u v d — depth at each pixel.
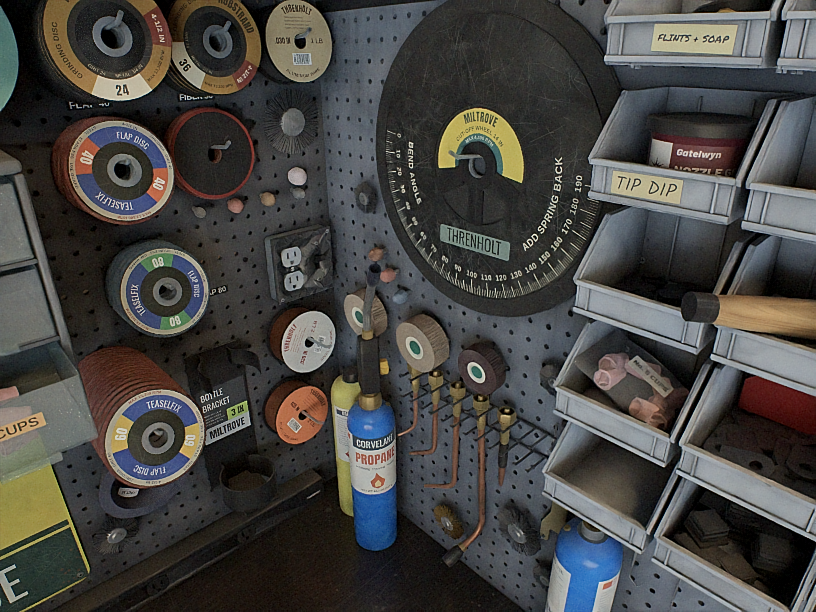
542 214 0.562
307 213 0.851
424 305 0.771
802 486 0.374
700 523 0.431
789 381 0.337
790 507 0.348
